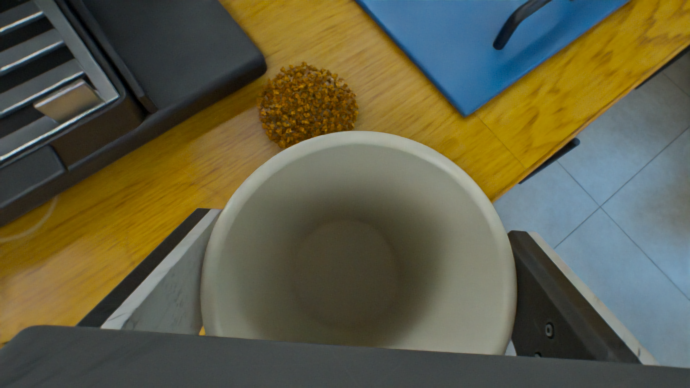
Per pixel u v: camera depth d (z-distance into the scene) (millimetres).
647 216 1267
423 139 295
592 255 1213
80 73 227
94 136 230
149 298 73
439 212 126
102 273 249
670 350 1140
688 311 1180
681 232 1258
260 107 278
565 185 1281
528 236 109
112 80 226
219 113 289
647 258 1223
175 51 269
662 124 1382
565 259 1203
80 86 203
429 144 294
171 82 261
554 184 1279
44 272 247
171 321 84
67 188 252
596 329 73
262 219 119
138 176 270
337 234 187
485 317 107
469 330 112
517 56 314
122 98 223
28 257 249
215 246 97
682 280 1209
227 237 100
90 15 249
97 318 66
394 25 314
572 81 321
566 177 1290
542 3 287
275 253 149
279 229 141
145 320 73
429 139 295
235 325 103
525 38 320
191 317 95
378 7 319
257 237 122
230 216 99
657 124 1380
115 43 268
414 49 308
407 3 322
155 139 280
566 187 1279
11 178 205
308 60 309
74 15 248
